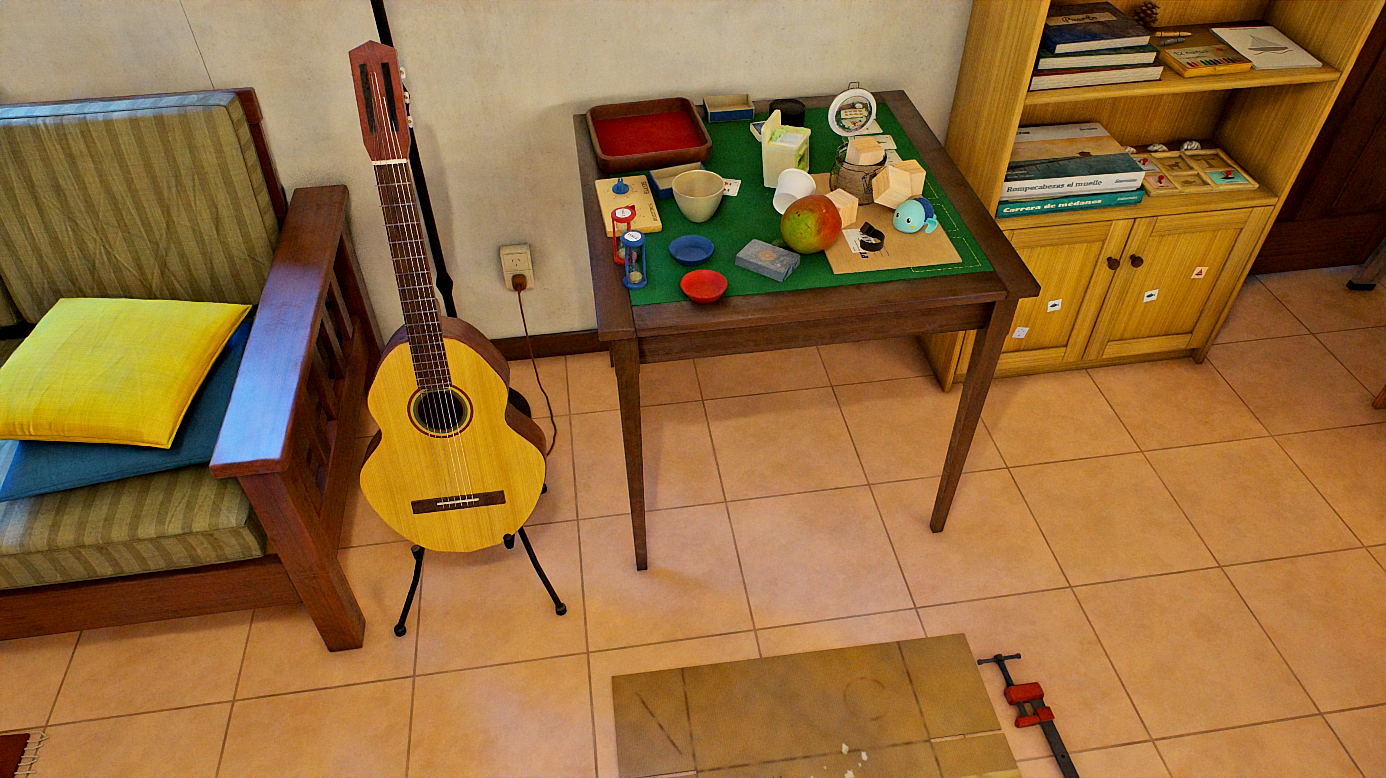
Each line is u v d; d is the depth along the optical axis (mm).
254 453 1505
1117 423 2390
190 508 1658
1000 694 1844
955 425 1916
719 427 2388
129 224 1858
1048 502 2201
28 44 1843
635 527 1953
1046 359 2449
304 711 1827
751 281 1631
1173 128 2356
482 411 1723
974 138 2118
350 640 1899
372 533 2146
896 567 2068
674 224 1763
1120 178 2107
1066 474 2264
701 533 2140
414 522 1817
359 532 2148
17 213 1816
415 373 1661
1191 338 2477
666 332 1555
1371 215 2736
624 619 1975
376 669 1892
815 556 2091
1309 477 2253
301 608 1999
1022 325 2357
